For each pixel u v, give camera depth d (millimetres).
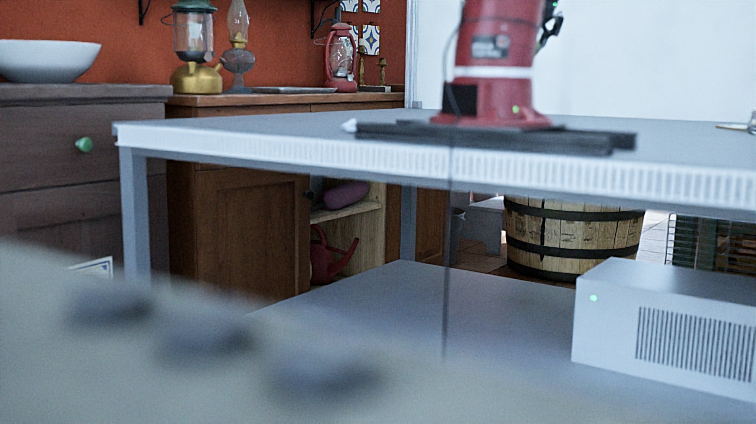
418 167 1235
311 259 2963
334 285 2453
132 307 328
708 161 1078
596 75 2377
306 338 281
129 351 299
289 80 3006
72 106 1747
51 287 386
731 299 1630
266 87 2628
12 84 1665
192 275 2175
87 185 1804
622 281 1763
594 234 3313
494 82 1209
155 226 1989
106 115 1825
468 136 1228
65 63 1835
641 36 2290
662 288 1709
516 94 1217
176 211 2176
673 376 1692
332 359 258
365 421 242
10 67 1803
